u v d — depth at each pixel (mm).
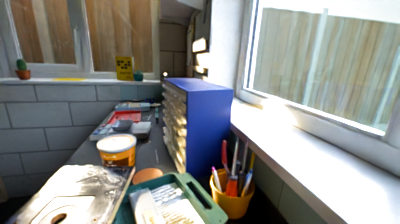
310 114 505
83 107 1501
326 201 251
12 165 1506
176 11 1196
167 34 1485
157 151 713
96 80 1501
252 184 444
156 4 1550
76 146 1580
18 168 1524
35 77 1503
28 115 1425
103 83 1459
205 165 555
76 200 391
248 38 840
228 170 481
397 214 234
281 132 498
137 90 1555
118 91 1527
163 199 453
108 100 1530
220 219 375
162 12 1236
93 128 1569
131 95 1554
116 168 504
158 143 781
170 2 1012
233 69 931
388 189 281
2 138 1431
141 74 1533
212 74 913
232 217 416
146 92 1576
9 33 1391
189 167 533
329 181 295
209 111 506
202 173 560
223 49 889
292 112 562
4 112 1383
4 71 1443
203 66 1012
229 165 625
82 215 357
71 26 1475
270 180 401
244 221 415
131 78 1551
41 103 1422
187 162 525
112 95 1525
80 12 1445
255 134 478
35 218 347
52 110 1454
